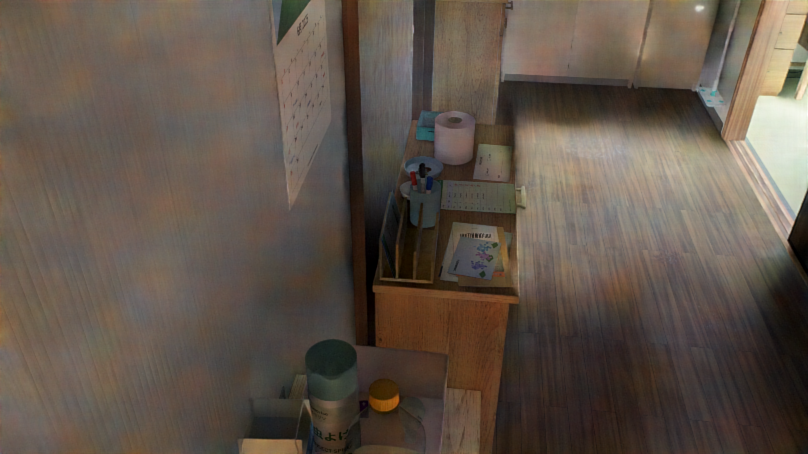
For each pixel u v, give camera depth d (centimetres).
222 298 78.5
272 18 86.8
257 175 88.1
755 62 354.2
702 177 346.6
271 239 96.4
